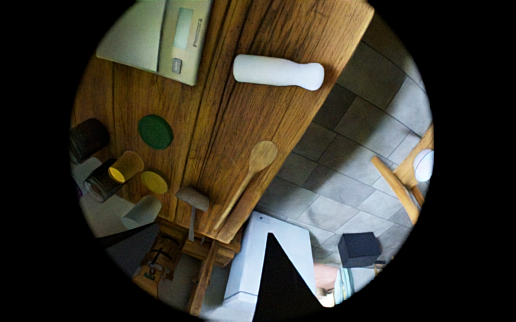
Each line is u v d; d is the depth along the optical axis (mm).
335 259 2063
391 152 1180
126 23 206
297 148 1287
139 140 346
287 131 285
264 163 317
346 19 191
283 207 1645
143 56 231
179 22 206
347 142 1199
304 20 201
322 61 223
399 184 908
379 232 1675
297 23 204
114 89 292
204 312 1180
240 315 1259
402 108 1006
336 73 228
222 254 1364
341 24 195
